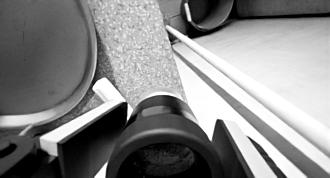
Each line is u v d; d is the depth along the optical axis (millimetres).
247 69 384
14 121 203
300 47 388
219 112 283
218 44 649
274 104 170
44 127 227
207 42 738
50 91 198
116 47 188
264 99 182
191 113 57
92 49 168
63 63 184
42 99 202
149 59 201
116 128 60
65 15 161
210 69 460
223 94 328
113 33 180
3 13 153
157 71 210
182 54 707
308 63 319
